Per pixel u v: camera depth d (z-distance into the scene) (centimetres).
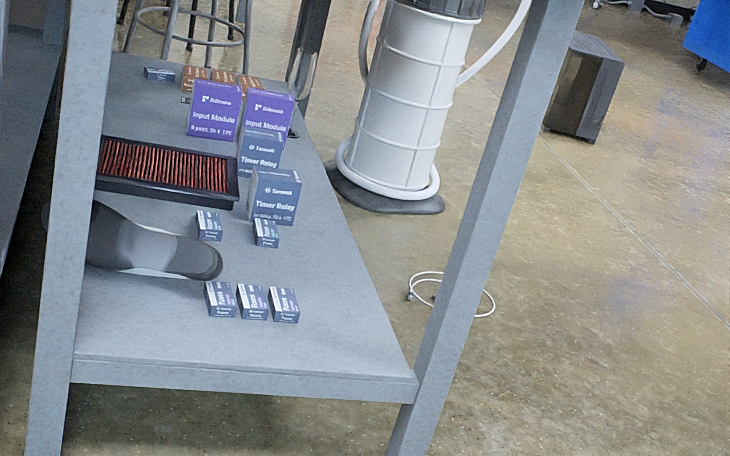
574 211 286.6
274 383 132.8
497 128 123.6
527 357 195.6
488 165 125.0
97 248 138.9
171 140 198.3
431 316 138.3
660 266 263.3
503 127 121.8
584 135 361.5
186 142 199.5
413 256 226.4
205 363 128.2
